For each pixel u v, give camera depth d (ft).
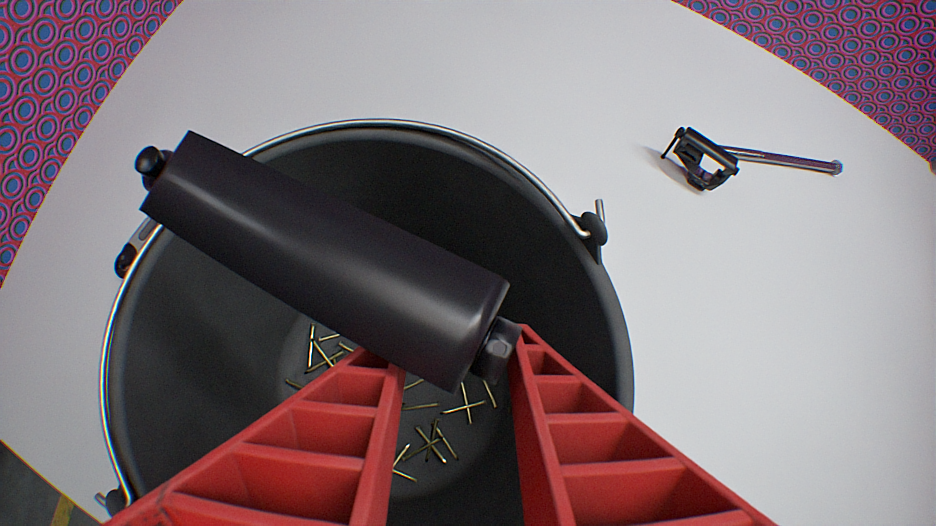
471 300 0.251
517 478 1.027
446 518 1.100
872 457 1.491
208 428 0.939
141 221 1.647
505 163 0.811
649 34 2.096
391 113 1.839
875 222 1.875
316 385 0.244
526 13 2.068
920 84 1.698
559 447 0.230
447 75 1.914
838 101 2.125
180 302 0.854
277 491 0.194
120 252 1.603
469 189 0.915
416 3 2.049
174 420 0.809
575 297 0.852
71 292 1.537
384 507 0.207
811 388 1.585
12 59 1.214
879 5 1.496
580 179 1.797
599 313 0.770
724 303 1.679
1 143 1.313
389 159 0.892
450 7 2.050
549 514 0.171
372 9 2.024
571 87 1.936
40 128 1.495
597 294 0.762
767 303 1.690
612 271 1.690
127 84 1.853
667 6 2.191
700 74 2.041
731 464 1.485
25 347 1.447
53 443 1.347
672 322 1.644
